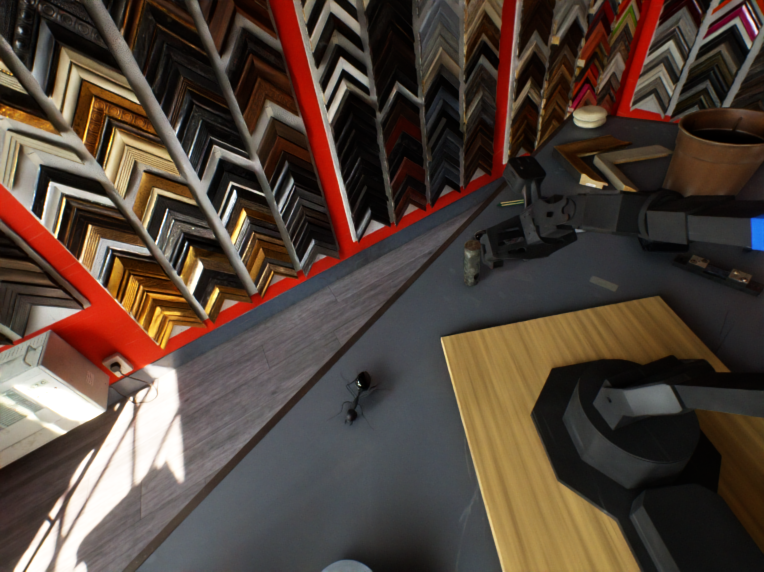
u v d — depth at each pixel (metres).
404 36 1.505
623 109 2.556
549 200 0.469
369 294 1.965
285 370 1.714
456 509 0.475
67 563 1.307
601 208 0.343
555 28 1.885
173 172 1.336
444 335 0.671
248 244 1.651
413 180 1.928
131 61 1.134
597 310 0.629
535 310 0.672
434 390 0.598
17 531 1.423
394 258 2.133
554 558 0.412
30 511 1.467
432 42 1.585
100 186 1.248
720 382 0.312
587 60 2.081
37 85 1.063
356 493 0.510
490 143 2.098
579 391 0.457
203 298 1.680
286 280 1.910
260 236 1.665
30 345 1.390
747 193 0.787
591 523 0.428
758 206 0.260
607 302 0.655
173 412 1.663
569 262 0.739
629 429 0.417
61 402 1.420
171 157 1.325
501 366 0.589
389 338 0.689
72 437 1.671
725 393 0.298
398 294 0.764
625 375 0.403
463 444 0.530
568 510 0.440
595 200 0.351
